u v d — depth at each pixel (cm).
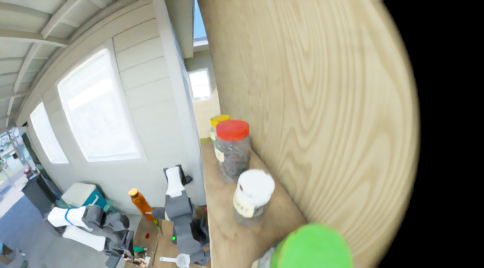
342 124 5.5
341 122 5.6
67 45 52.6
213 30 41.8
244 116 35.9
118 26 56.5
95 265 60.6
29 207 112.4
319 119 8.8
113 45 61.9
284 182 17.1
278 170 19.4
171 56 64.7
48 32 29.2
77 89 179.2
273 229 11.0
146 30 58.5
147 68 69.0
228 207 17.7
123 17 54.0
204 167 30.5
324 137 8.2
